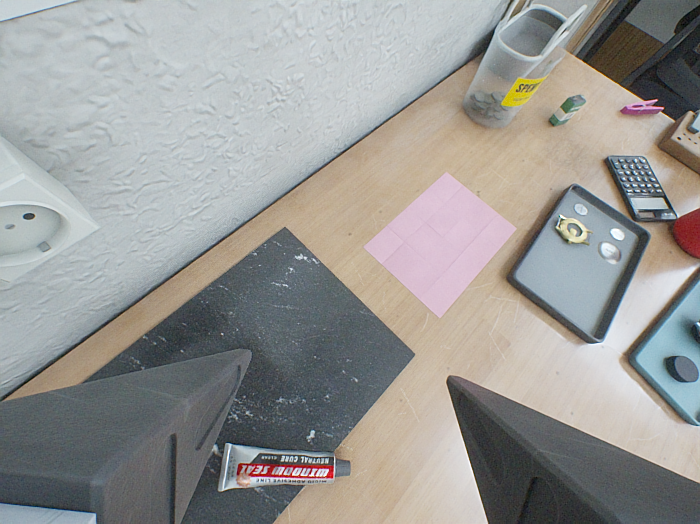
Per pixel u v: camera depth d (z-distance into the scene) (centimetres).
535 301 36.8
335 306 34.1
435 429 30.8
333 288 34.8
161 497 5.1
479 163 44.9
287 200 39.0
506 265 38.9
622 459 5.5
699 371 35.9
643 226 43.8
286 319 32.9
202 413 6.1
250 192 35.0
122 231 25.6
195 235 33.2
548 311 36.5
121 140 20.3
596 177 46.4
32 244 17.3
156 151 22.8
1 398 29.0
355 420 30.0
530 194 43.7
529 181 44.6
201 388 6.1
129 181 22.9
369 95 39.2
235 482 25.8
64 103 16.7
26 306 23.9
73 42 15.3
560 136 49.0
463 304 36.2
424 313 35.3
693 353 36.7
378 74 37.3
